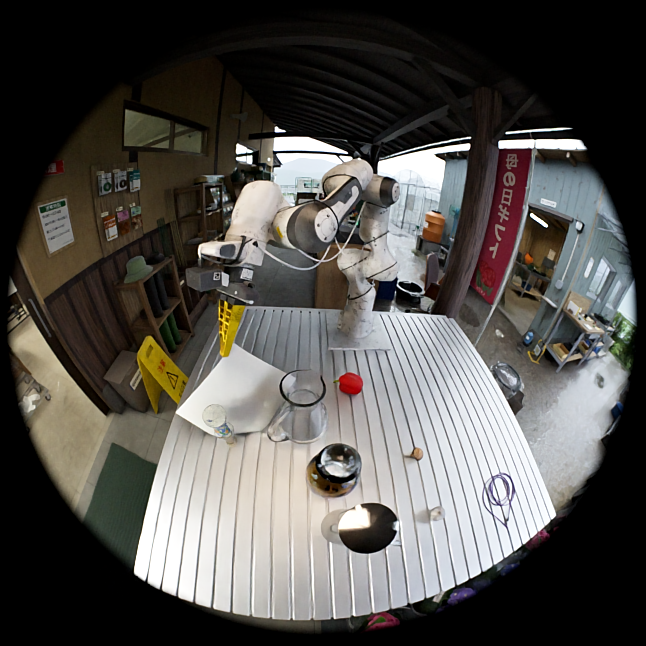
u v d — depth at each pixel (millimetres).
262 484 460
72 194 478
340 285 2173
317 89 1956
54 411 743
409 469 511
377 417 679
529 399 1452
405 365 891
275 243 443
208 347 886
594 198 726
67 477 433
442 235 5077
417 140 2487
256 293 397
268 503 414
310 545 324
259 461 530
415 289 3148
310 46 865
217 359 851
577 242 1196
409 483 471
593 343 1501
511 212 1114
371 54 828
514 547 179
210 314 2345
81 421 849
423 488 455
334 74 1344
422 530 333
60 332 576
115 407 1045
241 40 404
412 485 464
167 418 1218
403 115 1924
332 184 462
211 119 1746
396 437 612
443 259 4623
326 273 2094
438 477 473
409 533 332
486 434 575
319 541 330
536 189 1690
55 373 1047
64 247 539
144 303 1189
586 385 1402
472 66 423
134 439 975
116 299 1148
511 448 493
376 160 3602
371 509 241
